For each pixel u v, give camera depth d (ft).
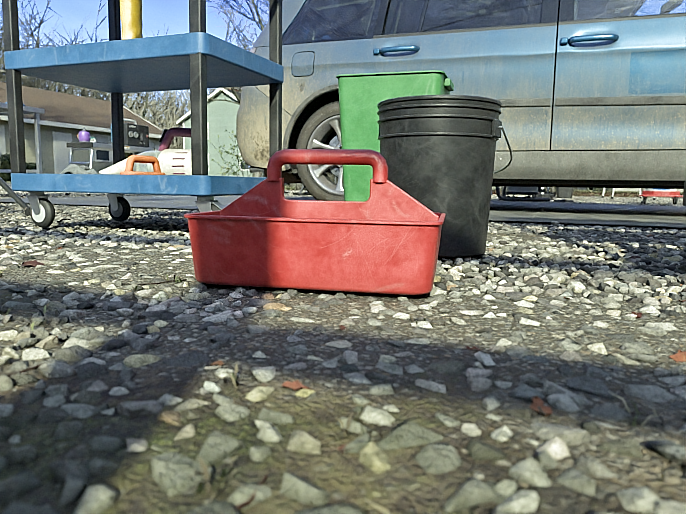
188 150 5.851
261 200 2.903
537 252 4.273
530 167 9.615
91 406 1.226
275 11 5.641
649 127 8.822
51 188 5.217
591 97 9.012
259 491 0.906
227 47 4.751
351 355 1.601
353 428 1.145
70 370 1.455
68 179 5.127
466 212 3.745
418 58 9.970
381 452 1.038
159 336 1.793
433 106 3.604
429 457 1.014
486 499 0.892
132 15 5.386
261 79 5.540
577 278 3.113
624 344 1.736
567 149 9.281
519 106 9.451
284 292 2.583
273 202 2.891
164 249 4.065
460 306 2.304
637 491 0.905
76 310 2.079
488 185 3.853
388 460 1.028
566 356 1.635
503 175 9.884
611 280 2.974
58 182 5.177
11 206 10.007
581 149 9.203
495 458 1.031
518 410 1.223
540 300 2.413
